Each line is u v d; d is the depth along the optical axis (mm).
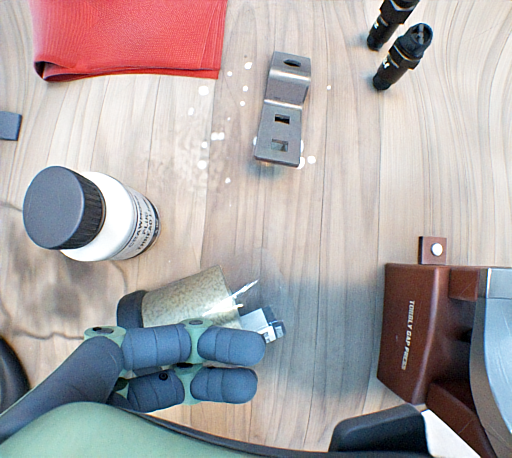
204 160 214
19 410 51
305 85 204
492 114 233
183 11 215
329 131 221
